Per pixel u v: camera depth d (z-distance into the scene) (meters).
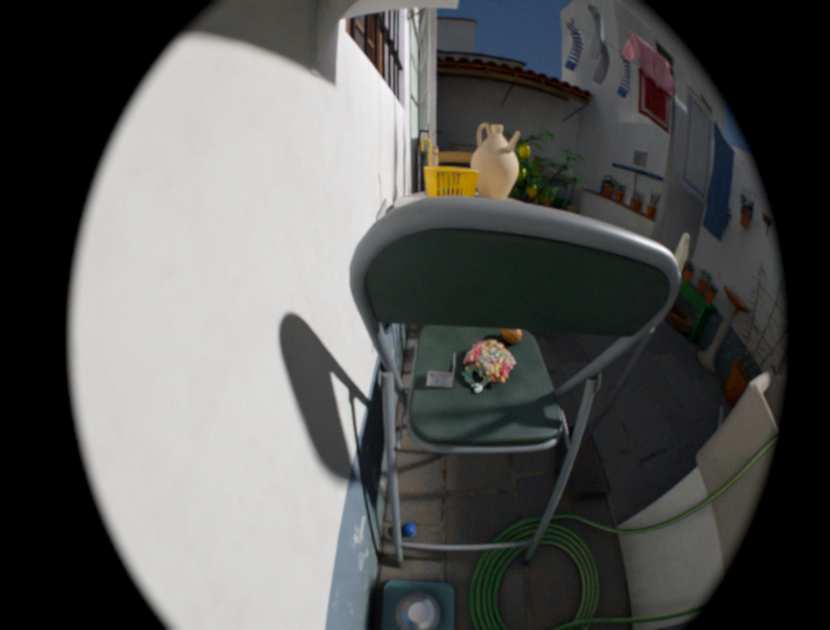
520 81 2.318
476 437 0.423
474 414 0.460
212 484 0.105
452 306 0.251
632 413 0.927
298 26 0.113
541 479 0.768
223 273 0.129
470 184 0.621
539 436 0.416
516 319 0.262
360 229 0.470
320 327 0.310
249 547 0.125
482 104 3.157
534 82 2.286
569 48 2.542
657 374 1.107
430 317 0.271
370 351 0.593
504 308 0.246
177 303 0.088
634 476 0.687
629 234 0.145
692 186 0.689
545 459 0.827
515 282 0.210
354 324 0.462
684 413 0.844
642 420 0.884
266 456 0.179
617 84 1.684
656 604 0.204
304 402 0.264
